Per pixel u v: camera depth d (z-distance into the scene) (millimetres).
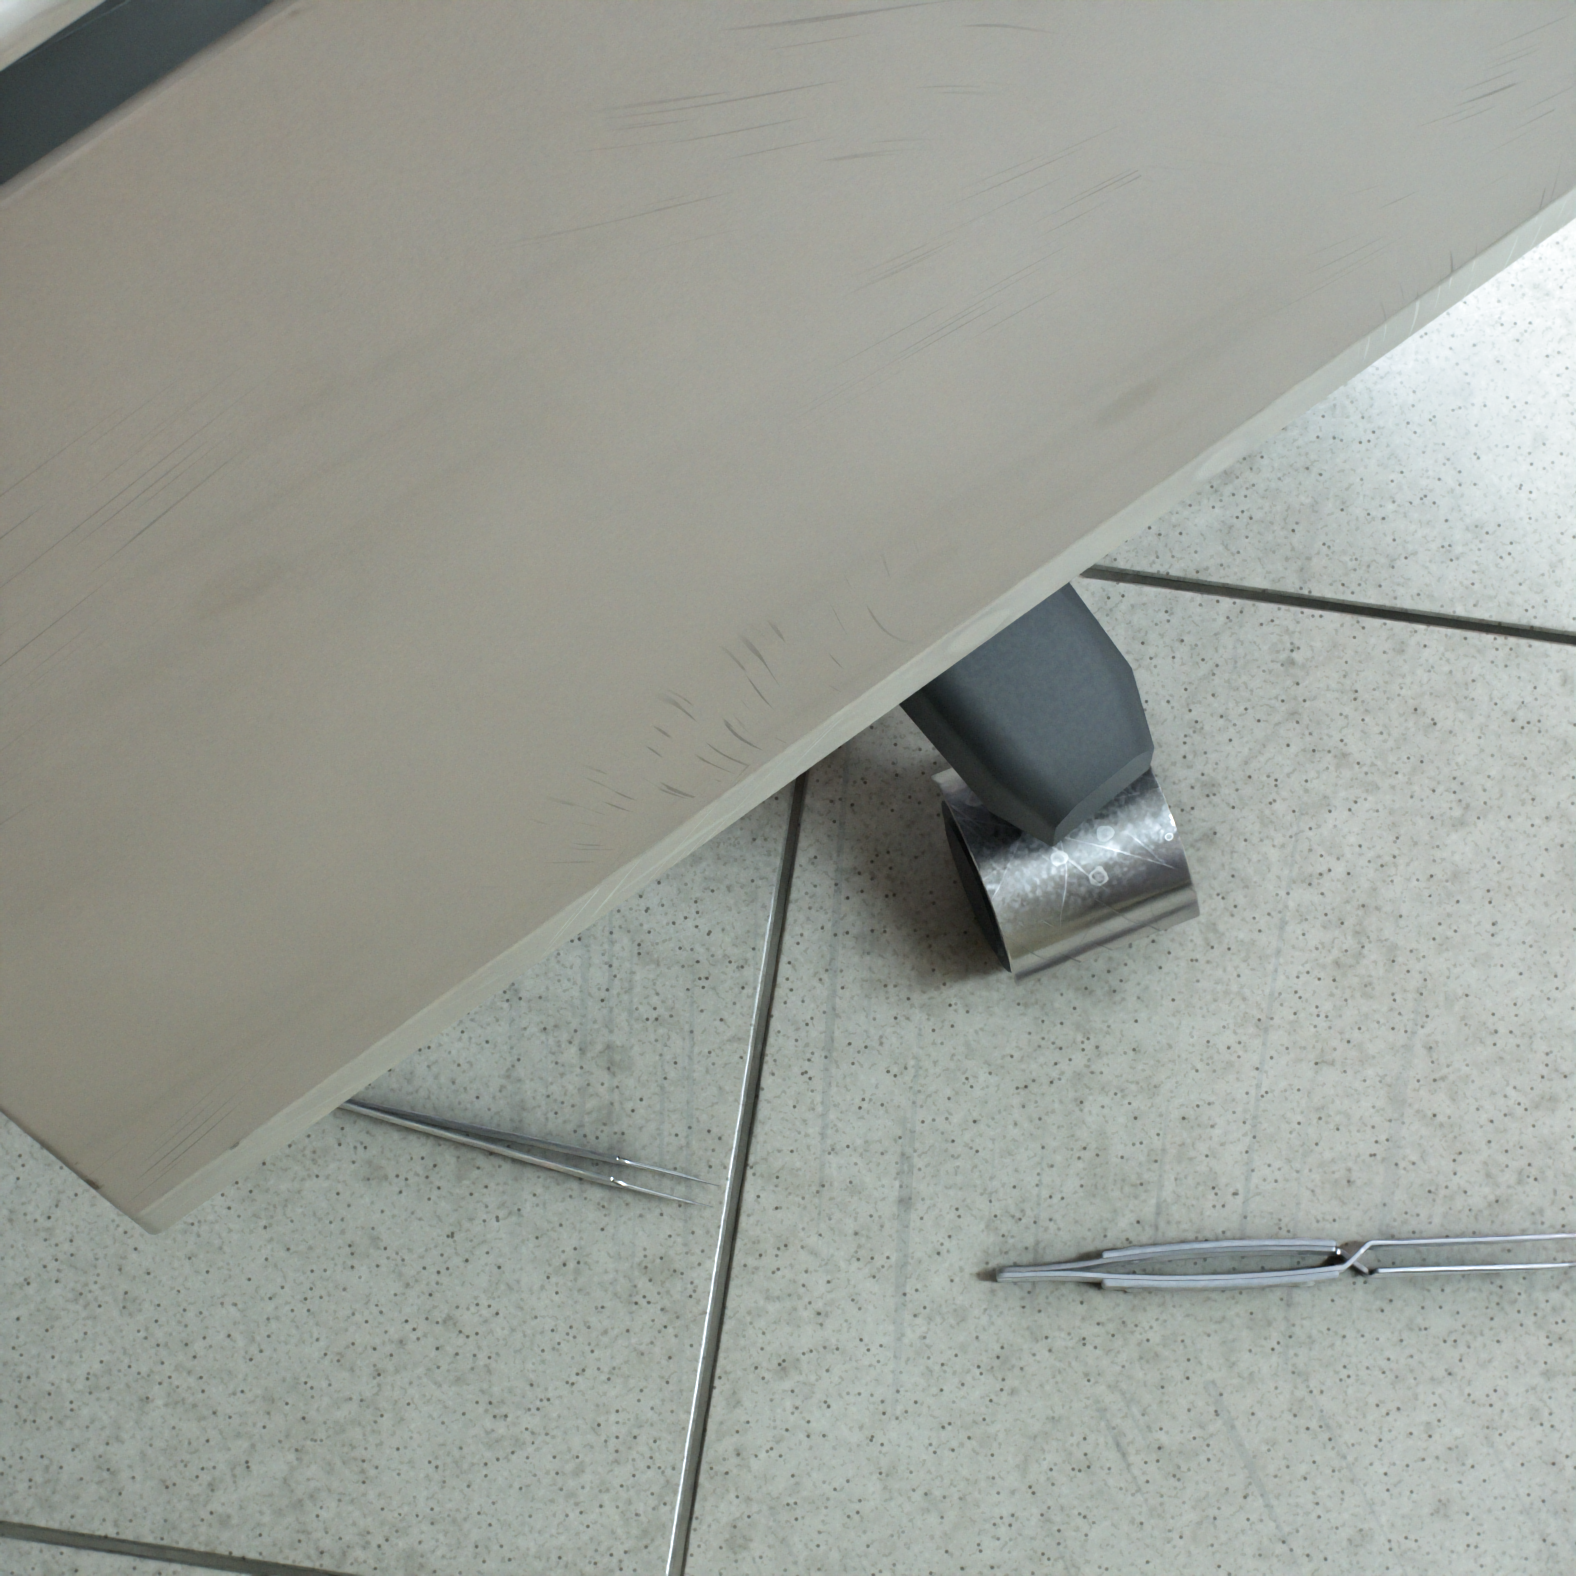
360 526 618
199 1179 899
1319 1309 1165
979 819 1139
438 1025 921
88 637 586
